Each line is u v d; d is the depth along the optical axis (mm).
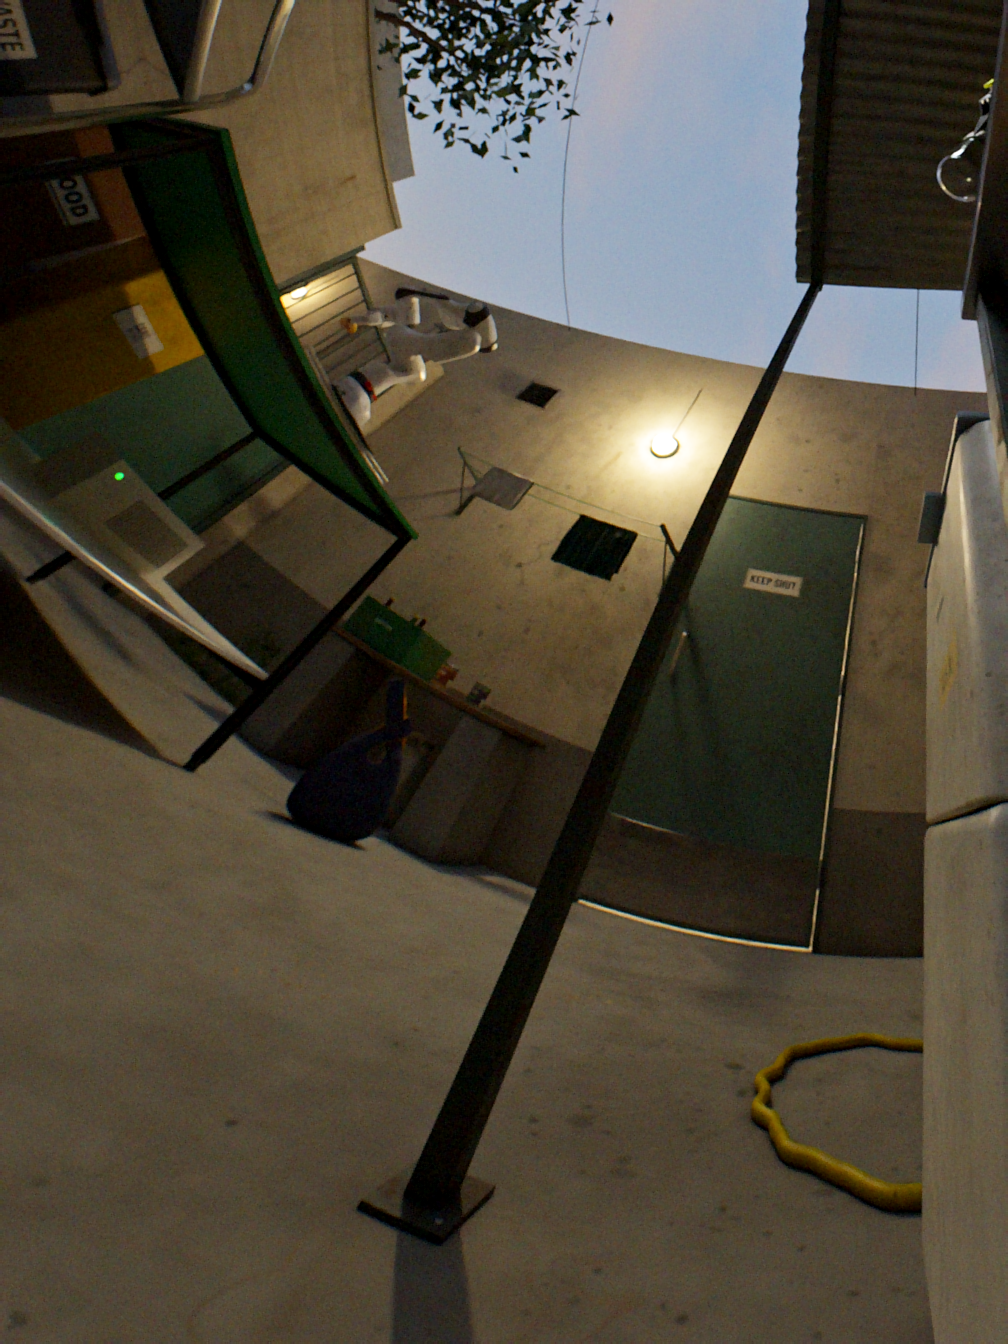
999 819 140
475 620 1058
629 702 385
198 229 434
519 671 959
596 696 1013
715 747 987
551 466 2076
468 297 3298
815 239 1807
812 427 3000
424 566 1142
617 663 1190
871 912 519
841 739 1142
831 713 1249
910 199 1860
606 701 1011
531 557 1494
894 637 1662
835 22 1566
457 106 3619
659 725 1000
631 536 1724
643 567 1705
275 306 505
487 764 510
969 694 253
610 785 265
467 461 1658
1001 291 486
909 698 1367
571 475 2076
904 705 1332
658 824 641
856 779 984
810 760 1030
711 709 1139
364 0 1529
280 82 1095
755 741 1057
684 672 1263
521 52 3580
